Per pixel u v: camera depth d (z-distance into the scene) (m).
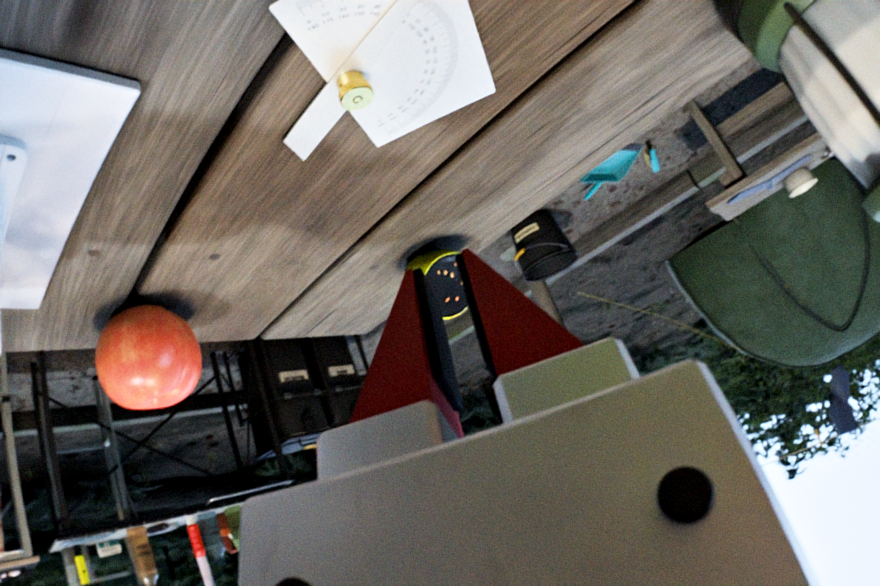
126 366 0.328
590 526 0.052
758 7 0.229
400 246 0.446
